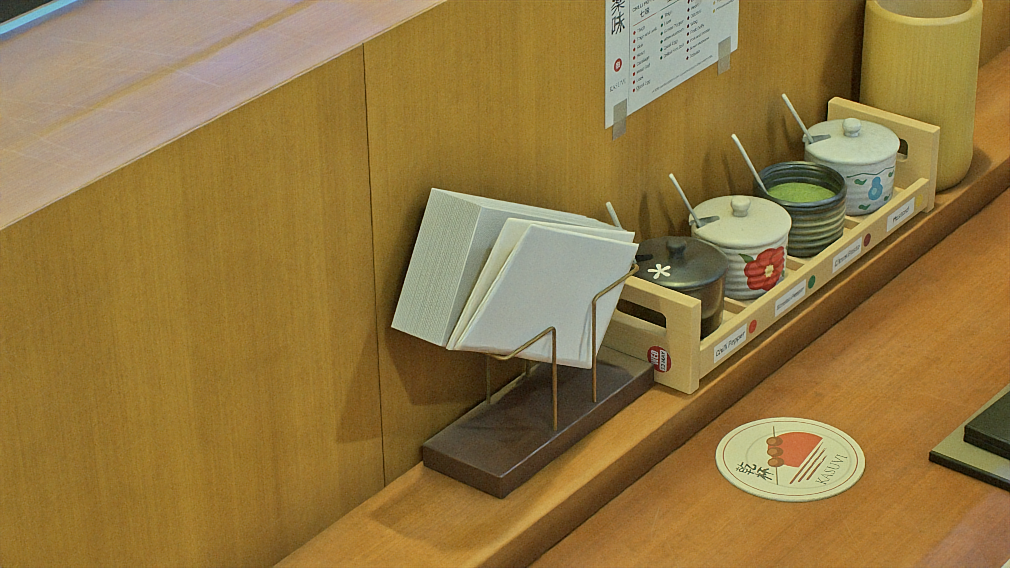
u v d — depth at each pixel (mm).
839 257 1724
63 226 1231
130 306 1289
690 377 1604
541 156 1556
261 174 1342
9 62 1363
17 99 1321
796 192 1754
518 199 1549
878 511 1542
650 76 1629
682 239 1631
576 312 1529
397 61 1409
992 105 1974
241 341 1370
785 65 1773
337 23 1401
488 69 1482
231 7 1423
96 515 1316
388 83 1408
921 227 1808
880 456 1595
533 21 1505
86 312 1263
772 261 1672
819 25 1796
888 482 1569
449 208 1444
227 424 1382
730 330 1628
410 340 1500
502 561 1475
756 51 1734
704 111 1701
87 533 1314
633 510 1548
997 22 2038
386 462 1518
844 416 1636
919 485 1566
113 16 1415
